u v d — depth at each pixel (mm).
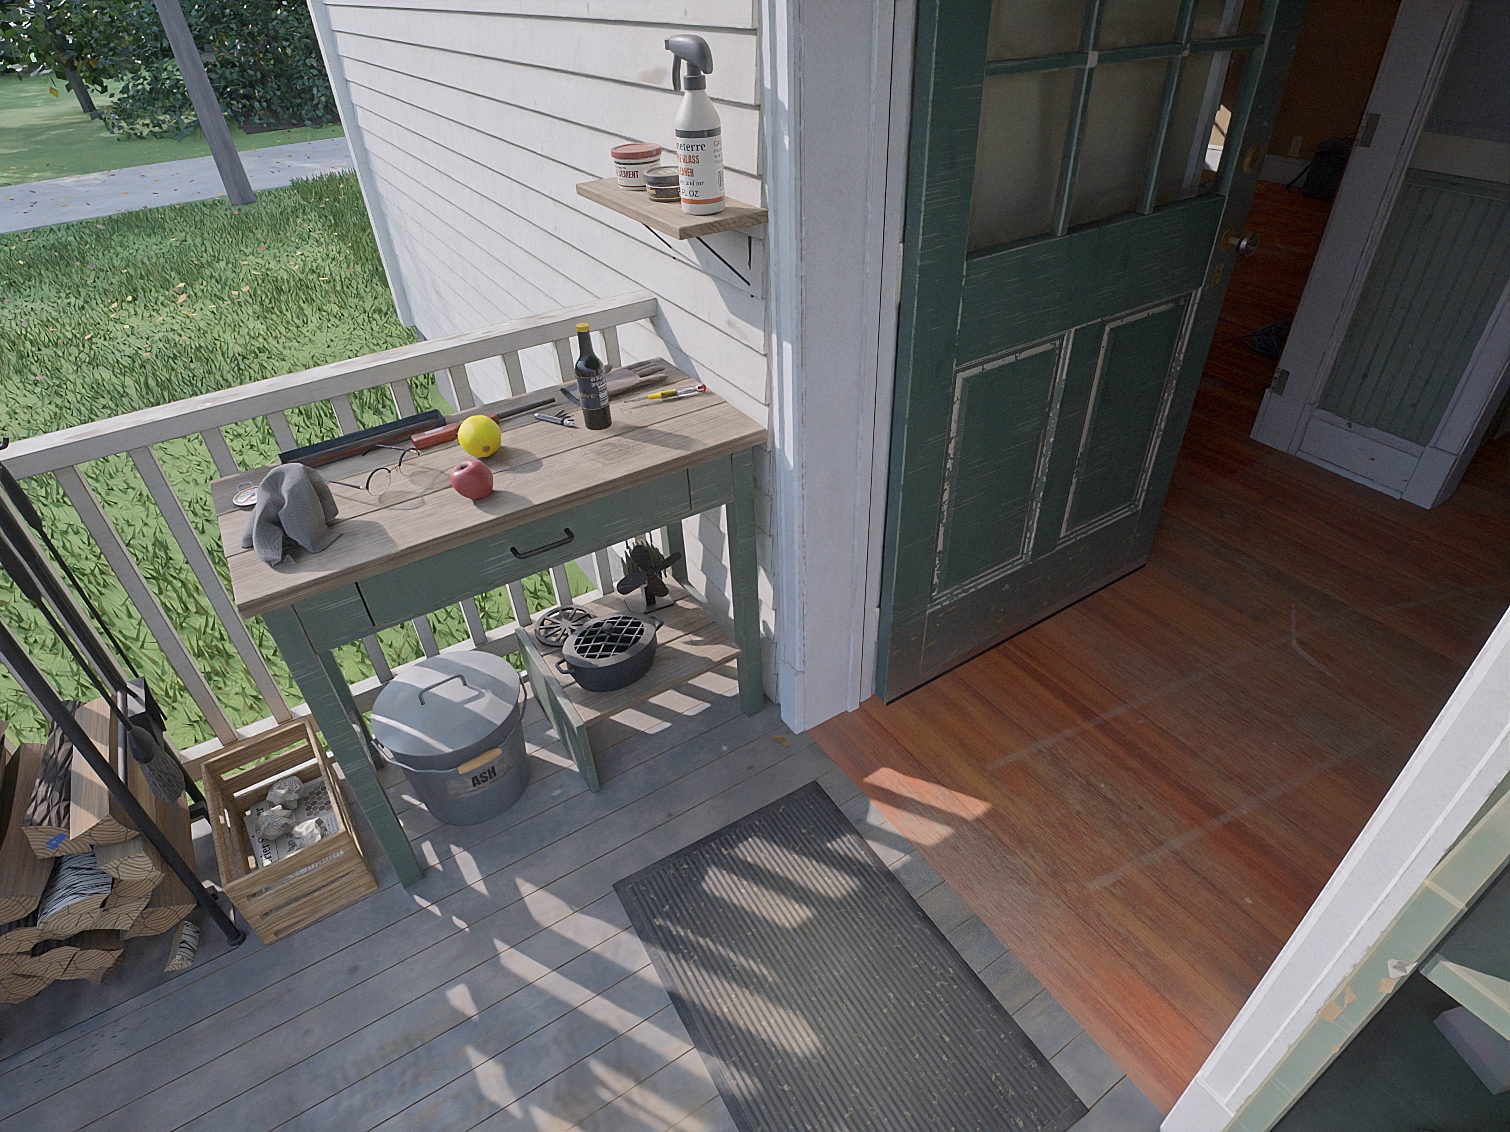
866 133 1274
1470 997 380
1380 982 414
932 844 1735
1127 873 1663
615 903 1651
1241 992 1463
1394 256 2511
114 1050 1442
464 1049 1434
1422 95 2280
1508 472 2827
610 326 1812
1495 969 381
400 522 1358
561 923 1620
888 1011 1458
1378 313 2604
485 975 1540
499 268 2809
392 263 4464
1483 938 393
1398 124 2347
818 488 1606
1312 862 1664
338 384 1565
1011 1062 1382
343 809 1699
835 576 1767
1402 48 2274
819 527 1663
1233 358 3657
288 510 1272
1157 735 1948
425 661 1833
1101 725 1979
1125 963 1515
